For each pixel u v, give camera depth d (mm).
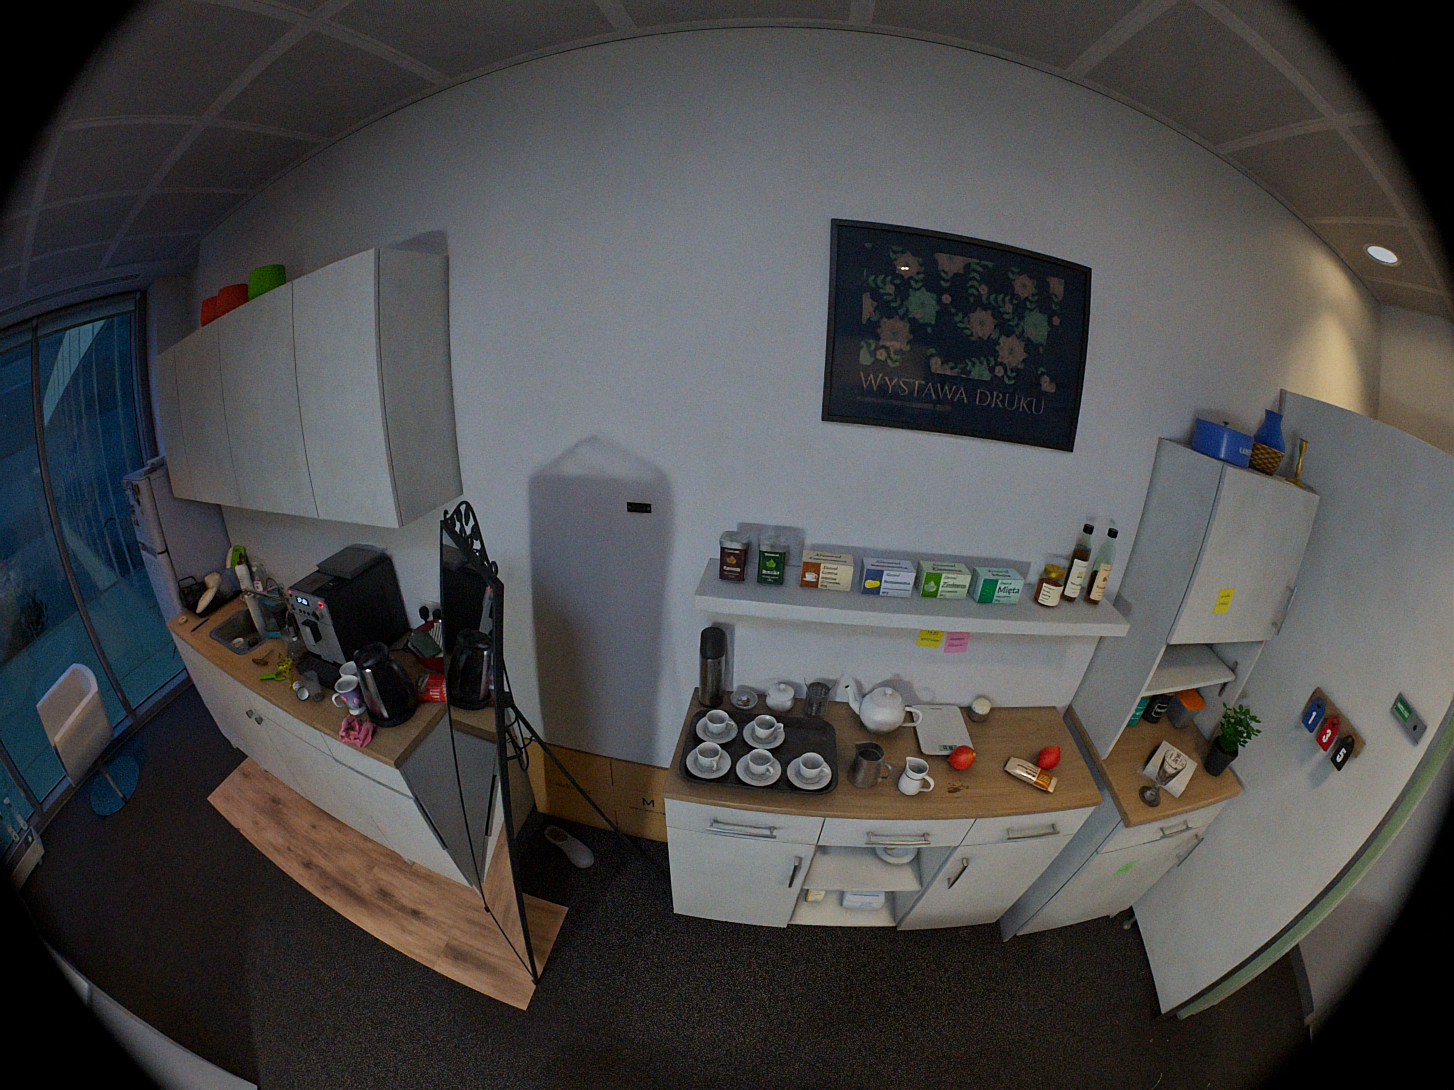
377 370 982
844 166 922
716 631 1376
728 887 1297
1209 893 704
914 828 1065
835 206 967
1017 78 708
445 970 1093
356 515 1156
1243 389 846
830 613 1113
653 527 1354
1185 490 873
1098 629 1006
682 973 1253
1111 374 968
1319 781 429
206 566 1686
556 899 1505
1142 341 910
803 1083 817
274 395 1067
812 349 1110
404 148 1014
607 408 1248
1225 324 798
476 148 1006
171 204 720
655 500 1323
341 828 1556
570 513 1382
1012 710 1365
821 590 1190
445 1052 768
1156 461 1003
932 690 1406
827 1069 860
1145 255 815
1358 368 566
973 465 1139
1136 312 886
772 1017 1080
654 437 1258
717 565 1310
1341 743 377
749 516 1295
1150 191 730
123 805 901
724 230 1033
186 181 659
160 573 1417
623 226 1061
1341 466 530
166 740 1512
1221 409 896
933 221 936
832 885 1269
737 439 1224
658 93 904
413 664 1499
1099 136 713
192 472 1309
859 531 1259
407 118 969
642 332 1160
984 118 790
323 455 1106
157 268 1157
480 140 995
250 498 1251
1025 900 1206
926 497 1193
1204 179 635
